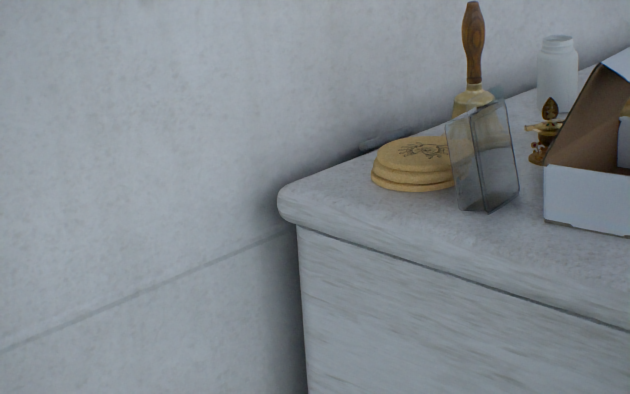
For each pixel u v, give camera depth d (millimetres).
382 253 1176
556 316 1039
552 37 1426
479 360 1122
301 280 1285
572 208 1083
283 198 1241
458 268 1091
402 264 1158
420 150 1237
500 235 1085
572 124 1082
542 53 1411
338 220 1188
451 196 1185
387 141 1359
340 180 1249
